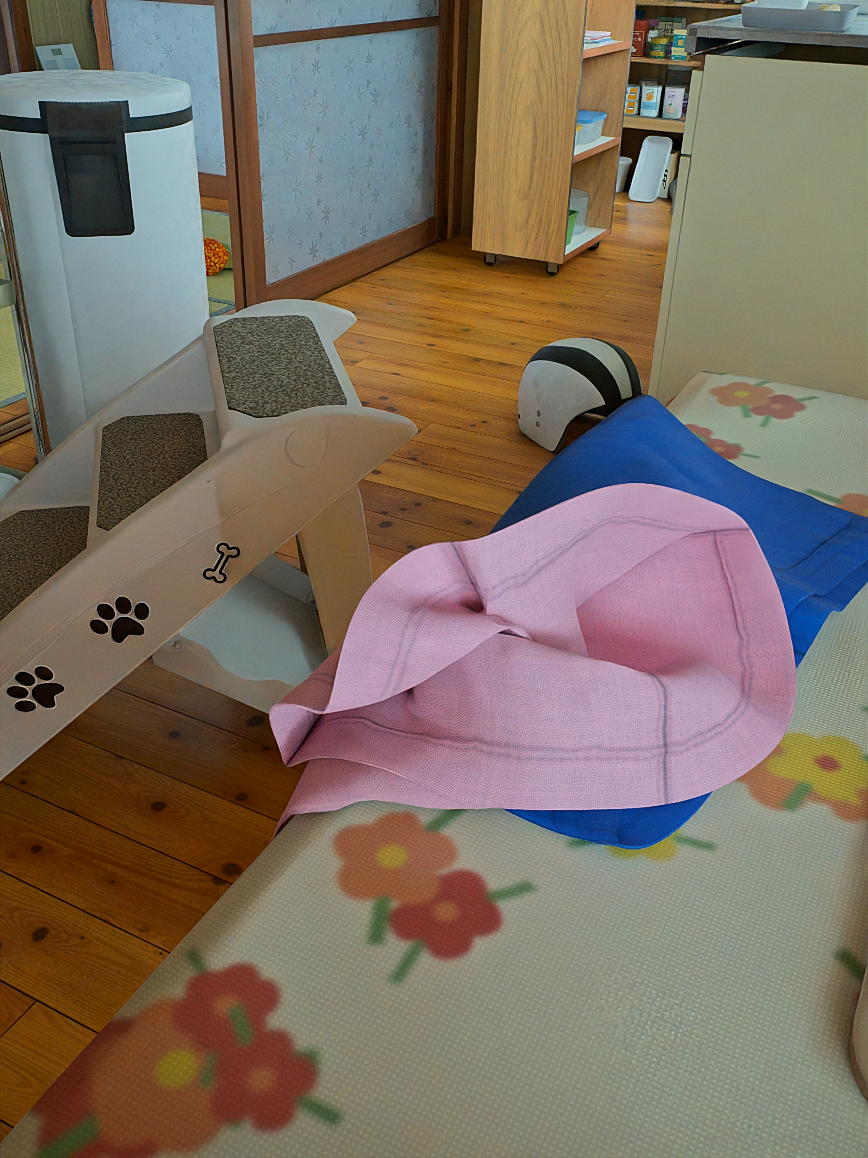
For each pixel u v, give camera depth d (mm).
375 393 2485
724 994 263
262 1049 247
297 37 2730
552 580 329
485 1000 260
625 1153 228
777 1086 243
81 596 1106
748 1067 246
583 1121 234
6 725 1163
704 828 312
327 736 339
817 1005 261
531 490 468
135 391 1386
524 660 305
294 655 1437
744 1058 248
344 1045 248
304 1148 227
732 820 315
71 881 1200
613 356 2164
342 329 1408
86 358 1833
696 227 1835
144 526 1083
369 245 3303
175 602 1135
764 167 1744
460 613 313
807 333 1829
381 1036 250
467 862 298
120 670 1162
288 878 291
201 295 1925
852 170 1688
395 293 3172
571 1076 243
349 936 275
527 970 267
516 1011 257
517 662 306
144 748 1396
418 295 3161
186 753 1390
